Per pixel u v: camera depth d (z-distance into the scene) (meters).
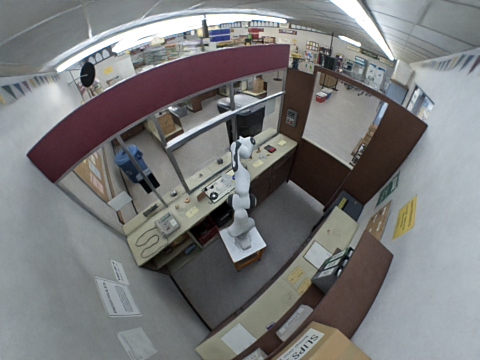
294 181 2.801
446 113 0.403
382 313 0.336
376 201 1.396
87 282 0.579
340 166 1.846
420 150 0.749
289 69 1.577
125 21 0.845
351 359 0.217
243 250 1.586
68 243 0.611
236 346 0.946
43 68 0.626
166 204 1.689
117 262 1.056
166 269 2.022
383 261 0.532
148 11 0.805
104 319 0.495
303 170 2.463
